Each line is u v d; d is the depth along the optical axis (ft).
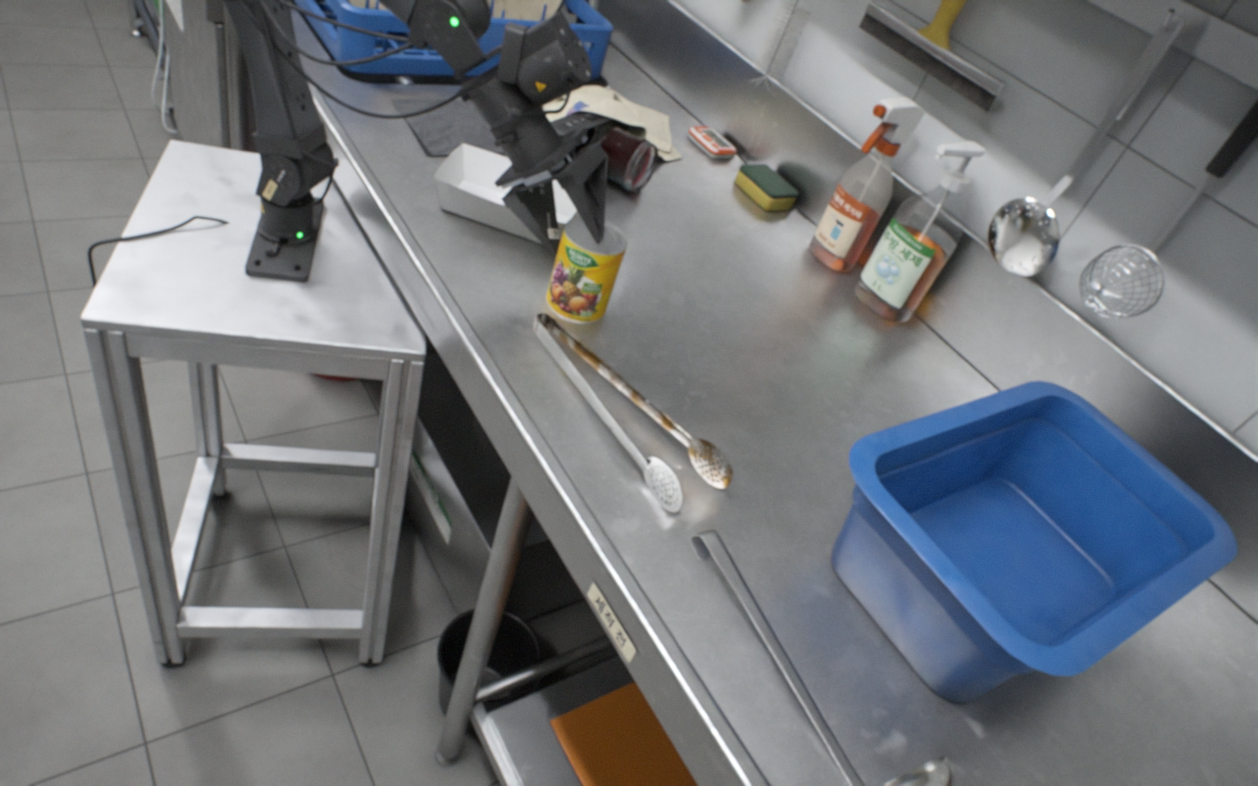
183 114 7.355
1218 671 2.785
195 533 4.711
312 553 5.338
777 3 4.418
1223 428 3.019
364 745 4.559
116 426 3.257
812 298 3.852
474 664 3.831
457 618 4.668
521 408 2.706
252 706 4.544
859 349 3.642
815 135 4.308
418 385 3.351
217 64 5.752
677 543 2.539
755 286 3.787
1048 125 3.365
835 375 3.442
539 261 3.449
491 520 4.690
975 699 2.415
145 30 9.771
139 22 9.261
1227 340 2.983
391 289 3.464
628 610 2.278
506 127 2.840
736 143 4.802
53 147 7.661
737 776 1.997
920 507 2.943
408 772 4.519
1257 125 2.683
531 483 2.637
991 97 3.380
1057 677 2.566
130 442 3.329
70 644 4.513
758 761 2.085
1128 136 3.125
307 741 4.491
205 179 3.666
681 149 4.662
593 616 5.582
